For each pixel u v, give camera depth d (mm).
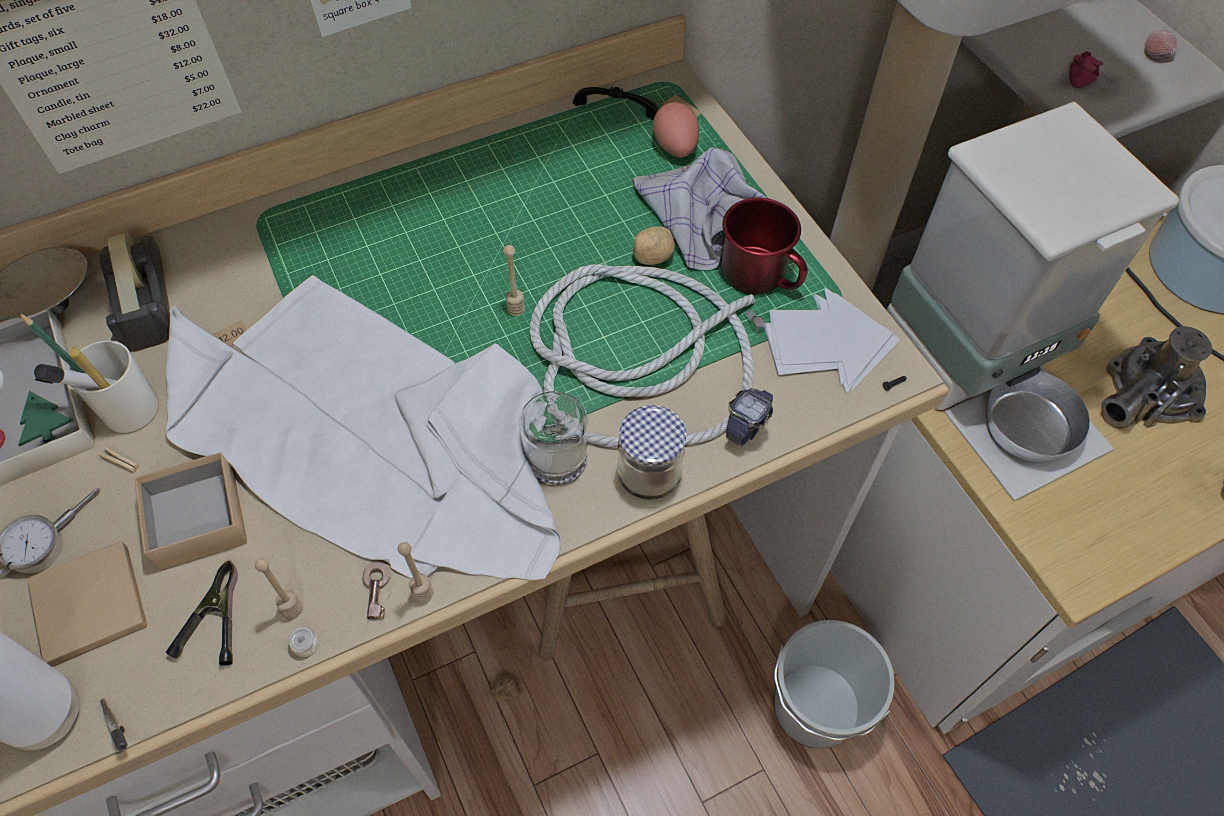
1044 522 1240
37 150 1077
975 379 1217
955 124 1886
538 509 1002
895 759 1621
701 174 1233
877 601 1662
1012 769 1608
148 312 1084
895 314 1329
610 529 1009
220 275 1183
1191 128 1580
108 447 1052
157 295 1124
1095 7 1520
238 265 1192
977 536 1298
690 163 1291
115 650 932
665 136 1261
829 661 1679
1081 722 1651
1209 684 1687
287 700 935
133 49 1039
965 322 1196
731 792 1590
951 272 1195
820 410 1090
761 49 1484
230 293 1168
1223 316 1425
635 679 1689
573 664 1702
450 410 1055
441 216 1235
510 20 1237
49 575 957
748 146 1314
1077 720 1653
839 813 1574
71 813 939
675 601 1767
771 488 1642
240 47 1096
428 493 1023
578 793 1587
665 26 1343
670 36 1361
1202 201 1393
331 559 987
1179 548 1222
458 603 964
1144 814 1570
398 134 1278
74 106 1057
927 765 1616
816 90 1618
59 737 872
